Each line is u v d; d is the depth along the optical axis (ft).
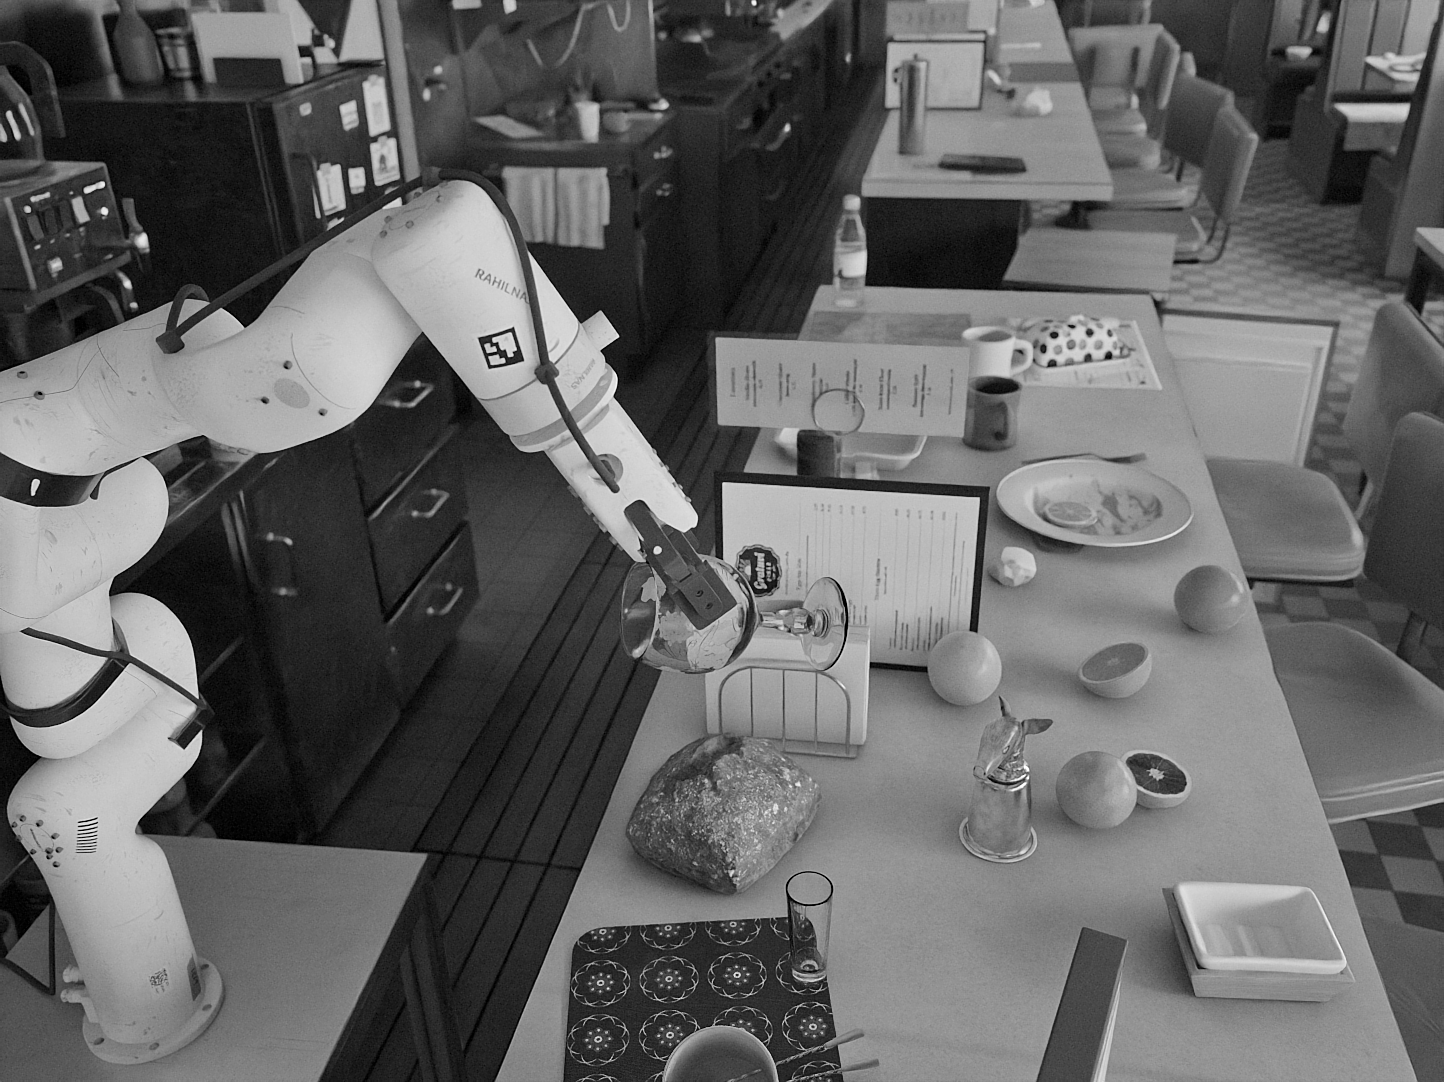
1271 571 7.398
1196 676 4.634
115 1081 3.823
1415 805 5.622
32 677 3.243
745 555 4.635
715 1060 3.065
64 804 3.452
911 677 4.676
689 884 3.767
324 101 7.827
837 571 4.590
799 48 23.740
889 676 4.685
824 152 27.627
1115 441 6.470
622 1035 3.287
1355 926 3.558
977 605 4.539
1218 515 5.731
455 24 13.927
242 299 7.938
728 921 3.626
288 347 2.206
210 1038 3.950
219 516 6.927
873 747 4.317
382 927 4.337
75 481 2.731
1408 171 17.944
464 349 2.293
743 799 3.717
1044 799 4.059
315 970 4.178
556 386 2.289
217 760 7.435
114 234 6.124
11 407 2.579
